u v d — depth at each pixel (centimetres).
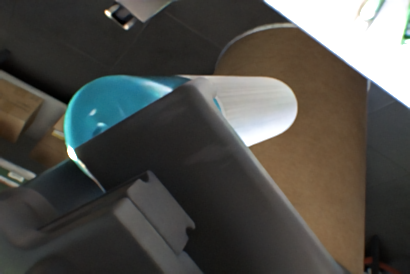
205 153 5.1
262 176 5.1
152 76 12.0
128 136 5.2
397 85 37.7
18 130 177.1
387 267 229.2
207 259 5.6
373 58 36.0
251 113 15.6
